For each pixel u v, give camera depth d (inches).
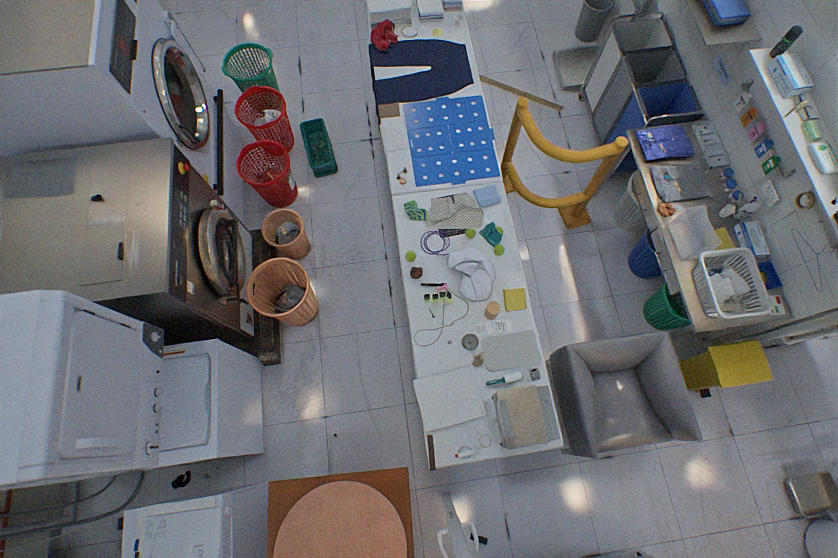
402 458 133.92
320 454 133.97
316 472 132.37
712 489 132.32
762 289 108.03
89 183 98.36
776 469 134.33
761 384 142.36
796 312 112.76
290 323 140.04
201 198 114.76
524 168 166.62
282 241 142.41
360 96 176.05
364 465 133.16
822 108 98.71
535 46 185.40
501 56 183.46
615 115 152.14
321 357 143.21
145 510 97.36
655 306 139.01
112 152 100.96
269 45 183.57
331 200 161.24
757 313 105.69
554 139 170.91
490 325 113.11
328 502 103.66
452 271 117.72
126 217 95.87
